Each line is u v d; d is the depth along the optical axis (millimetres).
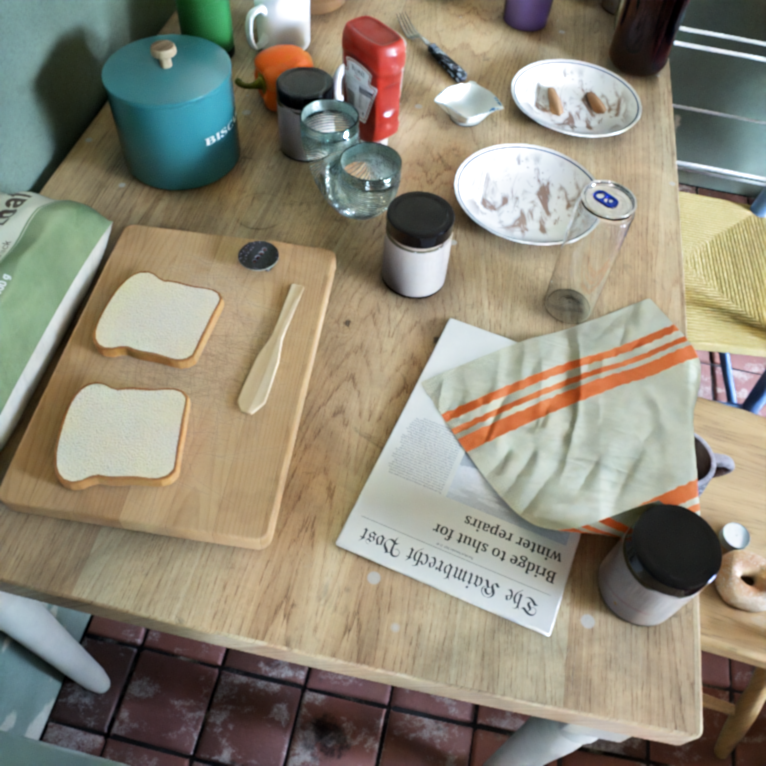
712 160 2075
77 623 1296
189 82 825
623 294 842
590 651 606
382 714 1275
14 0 798
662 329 813
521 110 1040
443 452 703
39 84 879
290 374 727
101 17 984
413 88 1058
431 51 1100
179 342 727
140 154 865
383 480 682
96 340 723
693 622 624
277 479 660
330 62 1087
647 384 766
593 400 745
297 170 939
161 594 616
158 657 1311
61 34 901
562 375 761
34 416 684
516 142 996
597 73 1078
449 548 647
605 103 1052
